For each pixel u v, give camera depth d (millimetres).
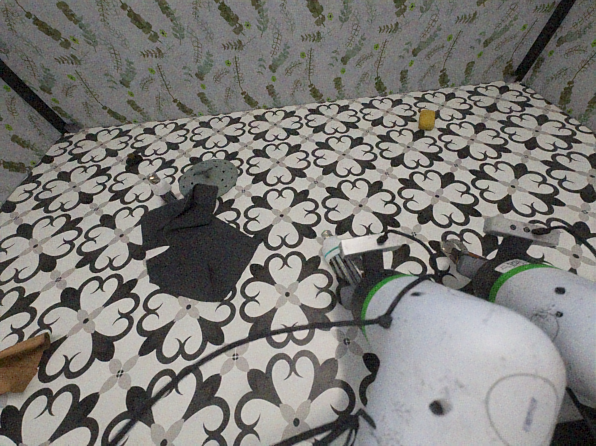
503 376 133
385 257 556
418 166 725
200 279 530
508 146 754
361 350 447
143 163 807
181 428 397
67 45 738
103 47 749
